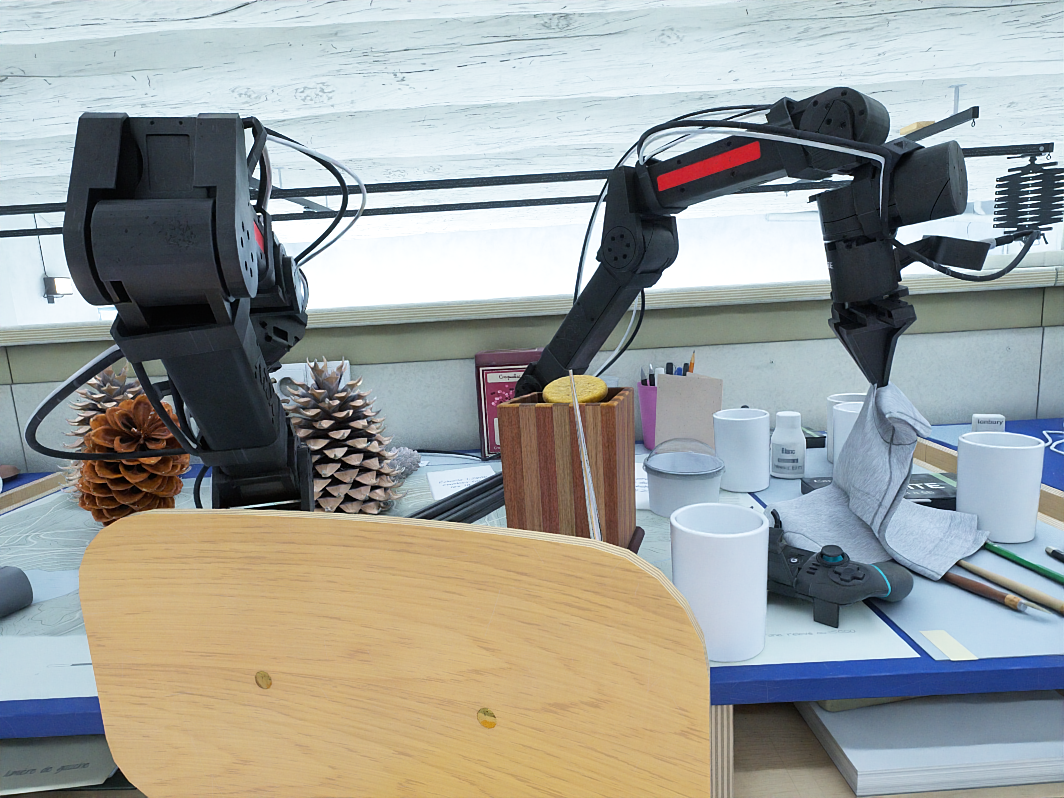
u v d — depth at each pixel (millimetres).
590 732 299
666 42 2860
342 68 2916
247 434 492
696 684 267
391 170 5039
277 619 360
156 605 374
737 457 837
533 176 3707
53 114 3045
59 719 459
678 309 1139
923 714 527
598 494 604
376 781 361
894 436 639
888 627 506
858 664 461
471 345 1152
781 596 565
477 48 2874
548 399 673
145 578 372
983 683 450
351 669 352
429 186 3720
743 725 558
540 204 4697
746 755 523
